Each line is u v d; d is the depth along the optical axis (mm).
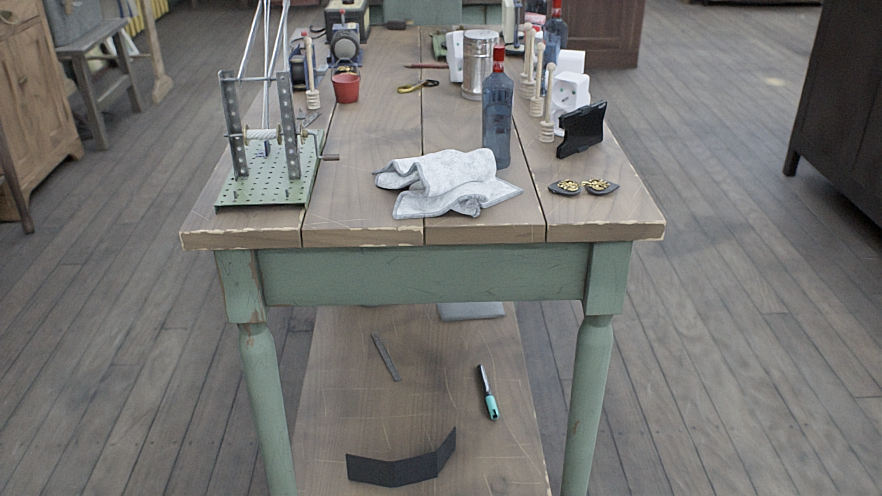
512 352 1470
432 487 1173
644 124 3095
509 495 1158
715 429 1546
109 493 1404
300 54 1232
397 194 859
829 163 2343
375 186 878
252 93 3481
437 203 815
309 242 798
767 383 1671
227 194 833
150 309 1944
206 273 2098
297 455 1234
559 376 1702
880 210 2076
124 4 3285
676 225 2327
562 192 847
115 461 1477
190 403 1628
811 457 1472
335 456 1232
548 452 1497
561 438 1531
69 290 2024
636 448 1503
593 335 920
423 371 1422
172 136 3016
